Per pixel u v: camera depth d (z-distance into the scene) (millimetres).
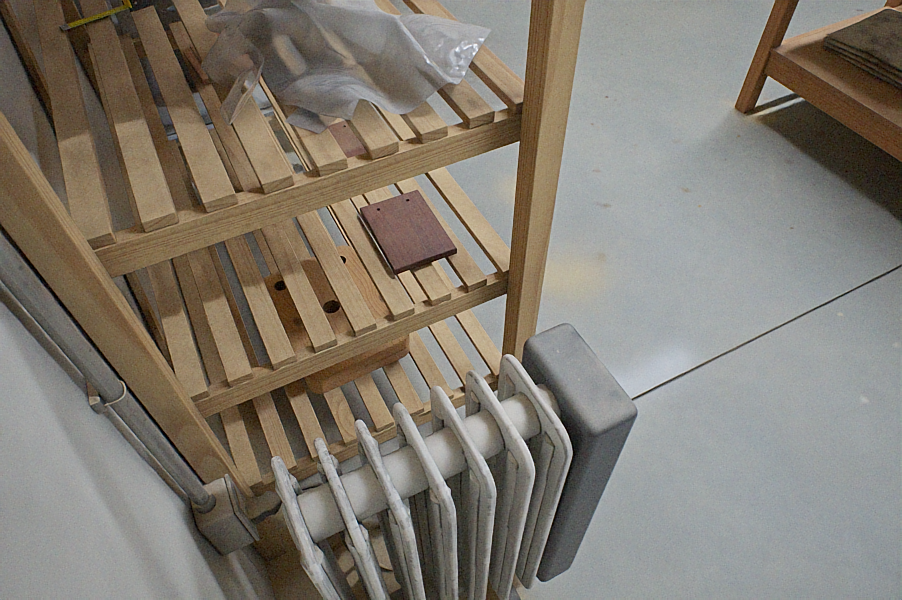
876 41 1730
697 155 1864
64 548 384
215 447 822
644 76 2140
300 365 843
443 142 684
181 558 625
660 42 2280
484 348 1167
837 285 1536
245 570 932
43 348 482
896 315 1475
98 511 461
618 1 2485
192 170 632
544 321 1481
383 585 704
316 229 976
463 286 915
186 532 684
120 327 608
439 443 629
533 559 891
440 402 644
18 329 449
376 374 1395
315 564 548
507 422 624
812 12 2402
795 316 1478
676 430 1296
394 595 963
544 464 679
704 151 1876
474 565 819
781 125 1951
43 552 356
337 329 1138
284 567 1136
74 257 533
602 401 638
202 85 1240
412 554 612
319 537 592
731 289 1534
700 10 2427
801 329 1453
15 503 347
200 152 650
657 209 1719
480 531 703
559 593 1100
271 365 833
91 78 1410
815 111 1995
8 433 372
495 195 1767
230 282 1576
